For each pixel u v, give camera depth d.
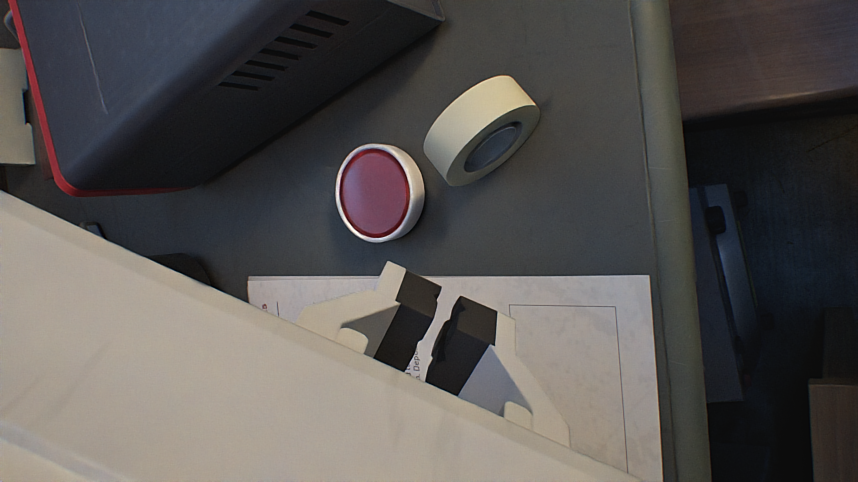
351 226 0.362
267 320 0.097
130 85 0.322
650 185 0.282
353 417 0.087
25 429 0.066
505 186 0.320
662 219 0.281
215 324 0.091
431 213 0.347
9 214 0.092
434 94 0.338
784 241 0.900
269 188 0.419
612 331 0.296
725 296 0.701
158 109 0.317
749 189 0.920
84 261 0.091
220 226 0.452
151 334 0.085
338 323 0.115
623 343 0.294
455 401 0.100
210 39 0.282
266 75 0.312
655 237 0.283
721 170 0.939
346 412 0.087
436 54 0.335
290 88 0.337
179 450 0.072
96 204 0.544
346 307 0.121
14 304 0.079
